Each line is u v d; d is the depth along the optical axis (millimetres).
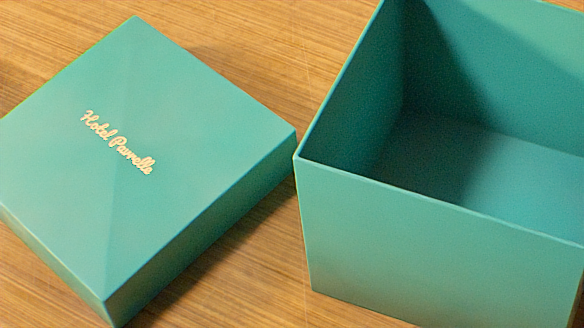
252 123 491
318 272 458
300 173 398
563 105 494
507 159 519
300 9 573
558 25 452
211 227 476
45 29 559
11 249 478
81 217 457
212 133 487
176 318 463
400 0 465
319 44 559
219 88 502
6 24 560
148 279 455
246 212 496
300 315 468
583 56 463
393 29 469
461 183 509
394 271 435
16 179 467
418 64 505
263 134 488
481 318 443
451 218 388
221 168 476
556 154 522
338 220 416
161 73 506
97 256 446
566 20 448
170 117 491
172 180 471
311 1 577
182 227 457
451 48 488
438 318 455
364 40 430
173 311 465
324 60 553
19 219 454
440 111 529
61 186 466
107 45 516
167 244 453
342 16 572
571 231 497
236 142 485
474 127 529
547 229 497
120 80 503
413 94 525
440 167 514
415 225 400
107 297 436
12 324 456
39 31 558
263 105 498
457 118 529
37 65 543
